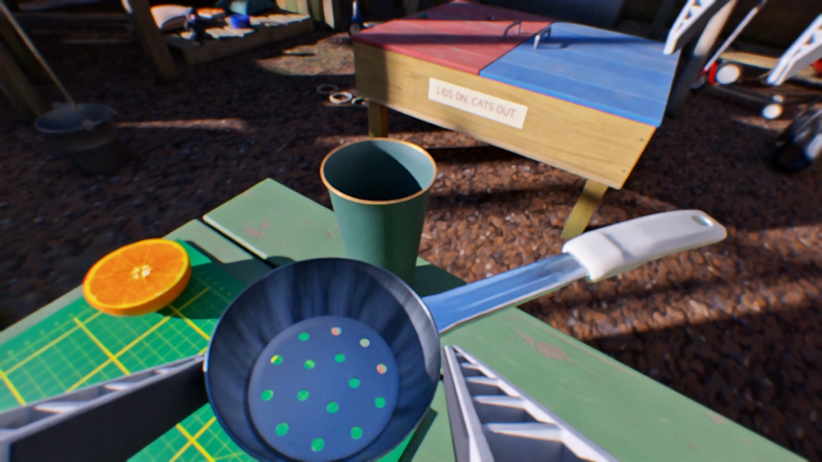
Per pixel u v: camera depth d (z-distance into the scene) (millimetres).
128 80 1979
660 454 240
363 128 1738
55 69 2031
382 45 1159
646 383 275
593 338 971
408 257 255
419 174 252
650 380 277
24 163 1384
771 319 1051
